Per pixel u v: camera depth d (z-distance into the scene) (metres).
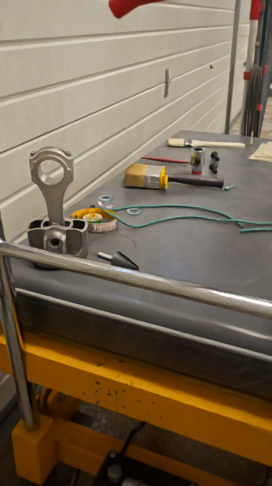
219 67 3.036
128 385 0.586
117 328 0.595
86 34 1.159
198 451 0.975
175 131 2.158
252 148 1.283
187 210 0.866
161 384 0.585
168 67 1.899
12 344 0.625
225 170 1.095
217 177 0.976
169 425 0.583
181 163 1.145
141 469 0.674
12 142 0.920
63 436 0.763
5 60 0.861
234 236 0.766
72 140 1.167
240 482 0.911
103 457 0.728
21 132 0.945
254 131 1.685
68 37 1.080
